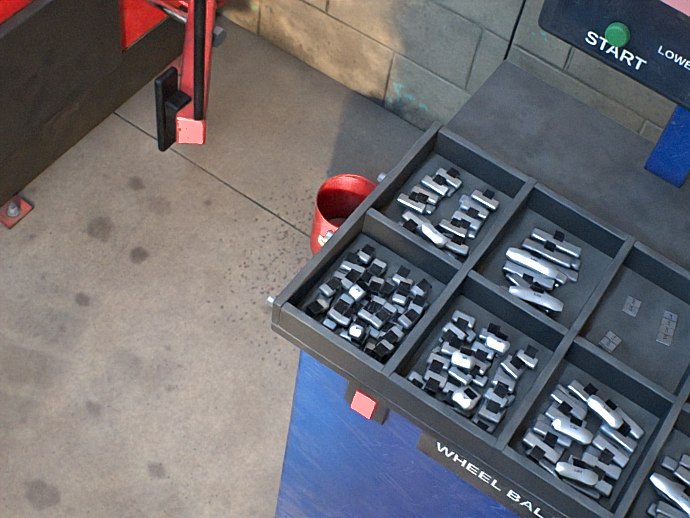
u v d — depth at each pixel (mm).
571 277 1234
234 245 2252
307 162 2417
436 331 1175
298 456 1499
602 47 1132
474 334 1170
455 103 2381
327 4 2412
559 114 1407
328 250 1169
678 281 1223
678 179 1340
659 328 1211
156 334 2097
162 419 1987
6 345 2037
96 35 2137
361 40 2425
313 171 2403
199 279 2189
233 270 2213
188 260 2214
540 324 1154
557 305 1184
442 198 1292
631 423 1115
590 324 1206
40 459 1905
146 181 2326
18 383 1991
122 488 1893
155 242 2231
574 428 1091
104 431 1956
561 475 1061
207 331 2116
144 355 2065
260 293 2187
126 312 2119
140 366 2049
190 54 2096
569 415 1121
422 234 1231
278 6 2517
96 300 2126
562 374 1161
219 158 2392
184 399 2019
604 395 1151
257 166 2391
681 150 1304
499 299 1168
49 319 2085
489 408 1106
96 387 2009
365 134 2491
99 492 1882
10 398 1970
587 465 1083
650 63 1106
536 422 1103
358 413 1278
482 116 1386
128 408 1992
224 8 2649
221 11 2665
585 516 1034
